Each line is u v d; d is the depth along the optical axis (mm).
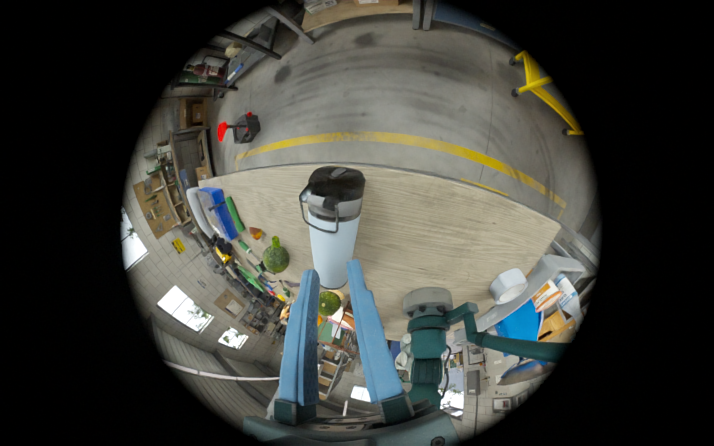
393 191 199
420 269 265
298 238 325
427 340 191
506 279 183
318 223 161
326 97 691
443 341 181
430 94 524
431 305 256
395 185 193
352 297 73
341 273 234
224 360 1203
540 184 450
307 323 60
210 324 1500
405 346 482
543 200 482
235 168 1315
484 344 101
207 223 622
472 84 364
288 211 286
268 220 331
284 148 1001
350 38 347
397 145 788
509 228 156
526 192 557
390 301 367
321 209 148
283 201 274
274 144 998
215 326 1635
